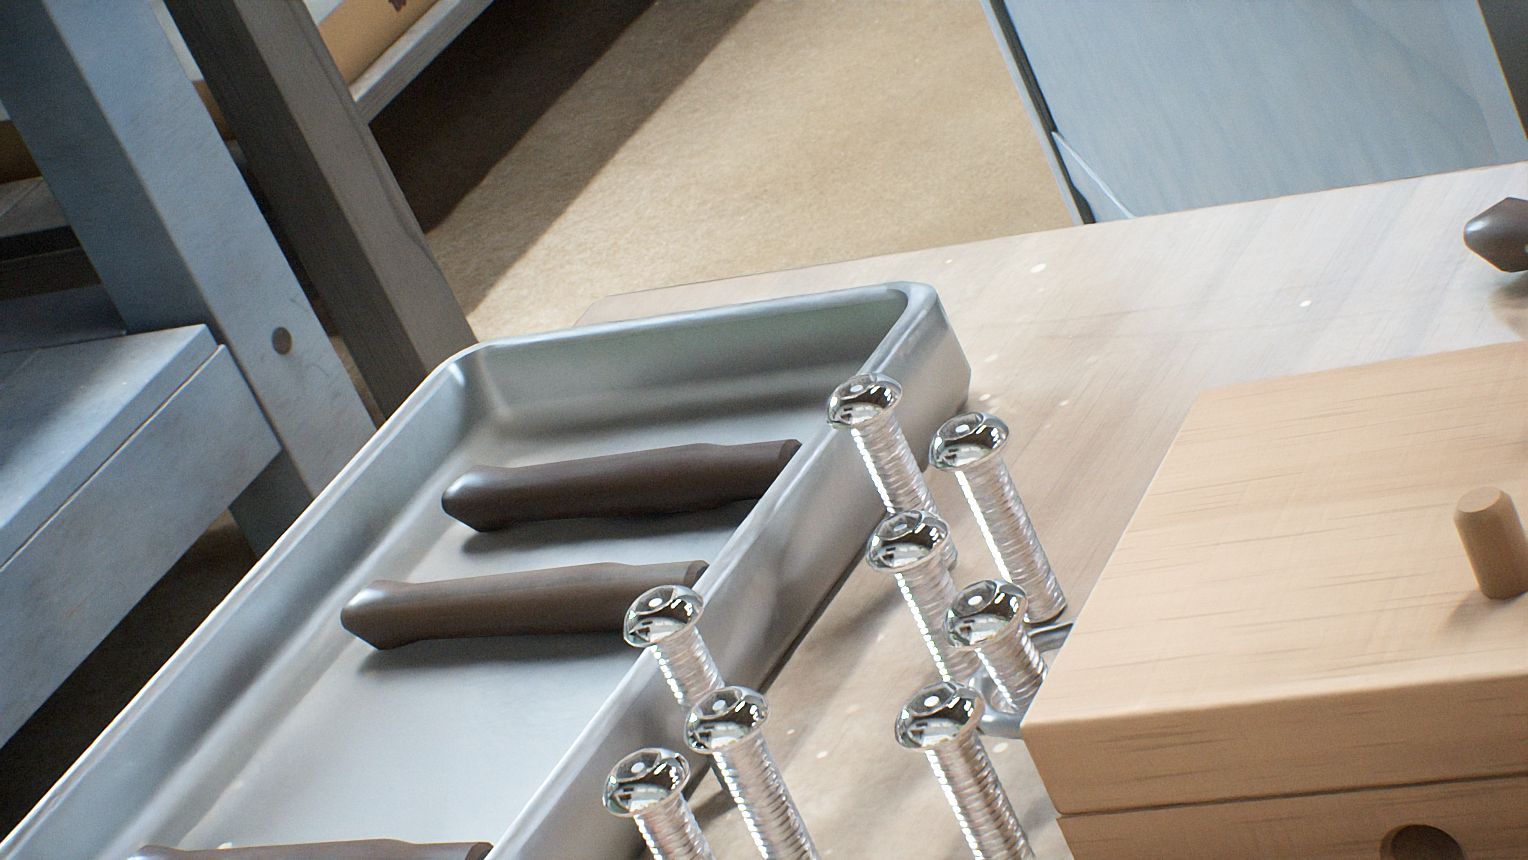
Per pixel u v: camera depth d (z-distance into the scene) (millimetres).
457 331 2599
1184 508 406
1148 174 1087
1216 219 538
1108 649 387
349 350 2592
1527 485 381
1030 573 456
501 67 3225
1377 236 513
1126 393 503
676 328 540
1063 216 2480
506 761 477
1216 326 509
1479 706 357
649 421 548
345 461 2459
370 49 2693
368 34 2692
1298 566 386
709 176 2804
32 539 2234
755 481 504
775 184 2736
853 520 490
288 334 2421
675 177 2831
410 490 550
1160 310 520
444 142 3117
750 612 470
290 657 524
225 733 513
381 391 2602
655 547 512
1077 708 380
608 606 489
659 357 545
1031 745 382
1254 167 908
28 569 2229
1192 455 416
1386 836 371
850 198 2656
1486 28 608
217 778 506
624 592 488
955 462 447
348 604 518
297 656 525
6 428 2355
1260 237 527
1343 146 790
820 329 527
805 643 480
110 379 2354
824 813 442
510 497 529
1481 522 361
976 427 448
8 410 2382
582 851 438
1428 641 364
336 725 505
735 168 2797
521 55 3231
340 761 495
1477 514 361
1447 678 357
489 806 468
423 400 555
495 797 470
